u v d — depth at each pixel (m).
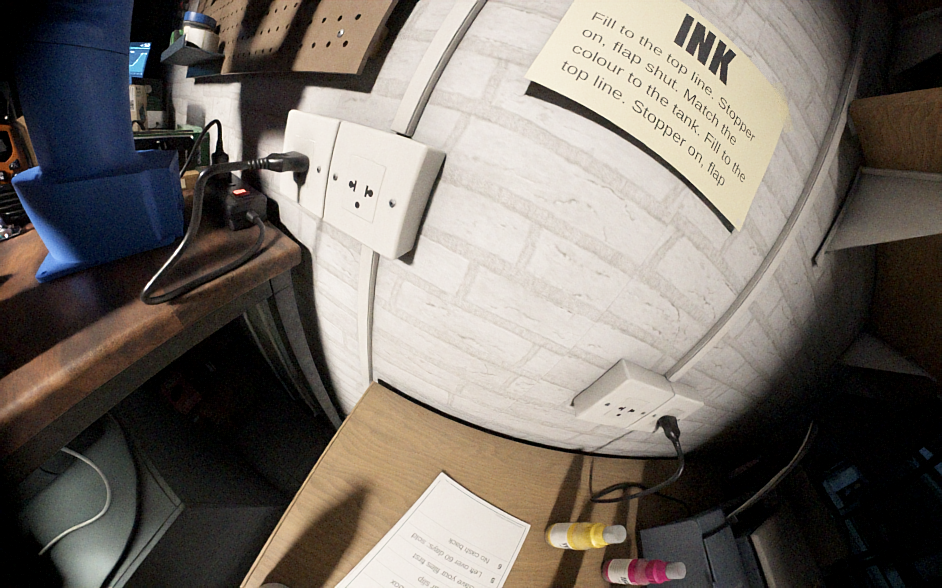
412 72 0.098
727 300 0.141
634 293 0.153
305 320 0.247
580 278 0.154
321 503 0.089
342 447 0.154
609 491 0.223
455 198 0.140
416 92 0.098
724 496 0.215
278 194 0.152
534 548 0.130
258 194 0.131
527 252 0.151
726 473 0.287
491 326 0.185
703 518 0.105
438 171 0.130
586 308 0.165
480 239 0.151
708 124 0.083
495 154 0.124
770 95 0.052
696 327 0.159
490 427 0.282
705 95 0.074
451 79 0.100
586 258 0.147
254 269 0.109
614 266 0.146
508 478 0.216
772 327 0.143
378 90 0.104
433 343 0.207
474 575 0.086
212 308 0.069
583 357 0.189
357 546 0.072
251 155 0.129
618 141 0.108
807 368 0.164
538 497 0.200
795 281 0.113
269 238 0.138
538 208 0.136
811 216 0.081
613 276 0.150
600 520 0.178
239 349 0.470
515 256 0.154
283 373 0.471
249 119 0.104
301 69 0.072
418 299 0.184
